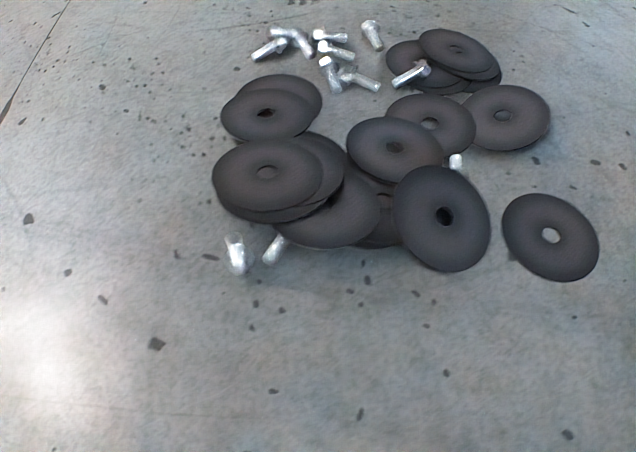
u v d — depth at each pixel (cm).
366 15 76.1
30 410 38.1
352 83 65.0
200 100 62.5
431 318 44.8
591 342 43.3
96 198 52.5
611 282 47.3
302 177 49.6
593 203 53.6
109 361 41.4
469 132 58.4
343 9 77.1
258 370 41.5
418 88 63.7
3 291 45.0
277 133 56.5
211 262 47.9
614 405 39.5
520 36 74.5
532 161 57.3
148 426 38.2
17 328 42.7
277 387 40.7
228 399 39.9
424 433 38.5
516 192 54.2
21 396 38.8
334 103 62.4
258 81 64.6
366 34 70.6
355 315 44.9
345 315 44.9
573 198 54.0
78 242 48.9
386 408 39.8
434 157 55.3
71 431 37.4
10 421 37.4
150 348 42.3
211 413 39.1
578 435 38.0
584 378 41.1
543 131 55.2
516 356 42.6
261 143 53.7
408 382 41.1
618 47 75.0
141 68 66.9
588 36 76.3
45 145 57.5
